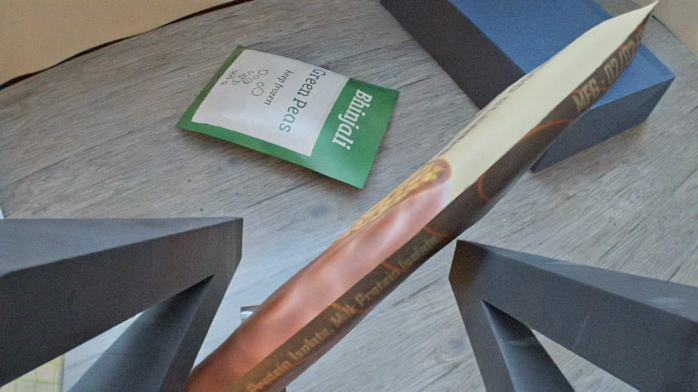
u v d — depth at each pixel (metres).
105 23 0.544
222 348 0.080
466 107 0.559
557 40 0.514
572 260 0.451
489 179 0.084
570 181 0.512
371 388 0.362
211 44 0.578
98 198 0.431
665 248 0.473
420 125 0.532
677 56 0.736
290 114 0.461
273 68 0.496
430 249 0.084
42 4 0.464
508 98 0.093
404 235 0.082
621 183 0.521
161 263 0.061
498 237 0.457
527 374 0.073
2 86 0.811
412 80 0.576
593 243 0.466
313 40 0.601
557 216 0.481
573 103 0.087
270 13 0.628
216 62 0.558
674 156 0.567
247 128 0.455
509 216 0.474
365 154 0.464
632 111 0.530
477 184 0.084
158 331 0.073
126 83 0.525
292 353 0.079
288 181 0.468
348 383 0.362
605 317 0.051
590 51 0.089
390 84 0.567
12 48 0.484
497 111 0.091
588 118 0.465
